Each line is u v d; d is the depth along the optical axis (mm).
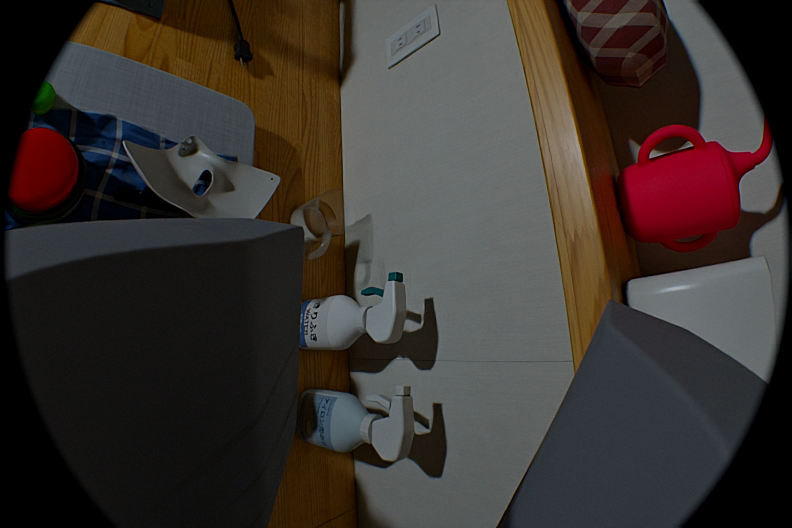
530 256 412
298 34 657
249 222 61
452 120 513
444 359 478
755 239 263
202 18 503
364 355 586
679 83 315
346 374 598
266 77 583
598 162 225
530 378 395
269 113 576
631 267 265
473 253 465
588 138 212
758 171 262
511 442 400
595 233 179
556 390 373
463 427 446
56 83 314
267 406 62
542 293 397
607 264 175
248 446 57
